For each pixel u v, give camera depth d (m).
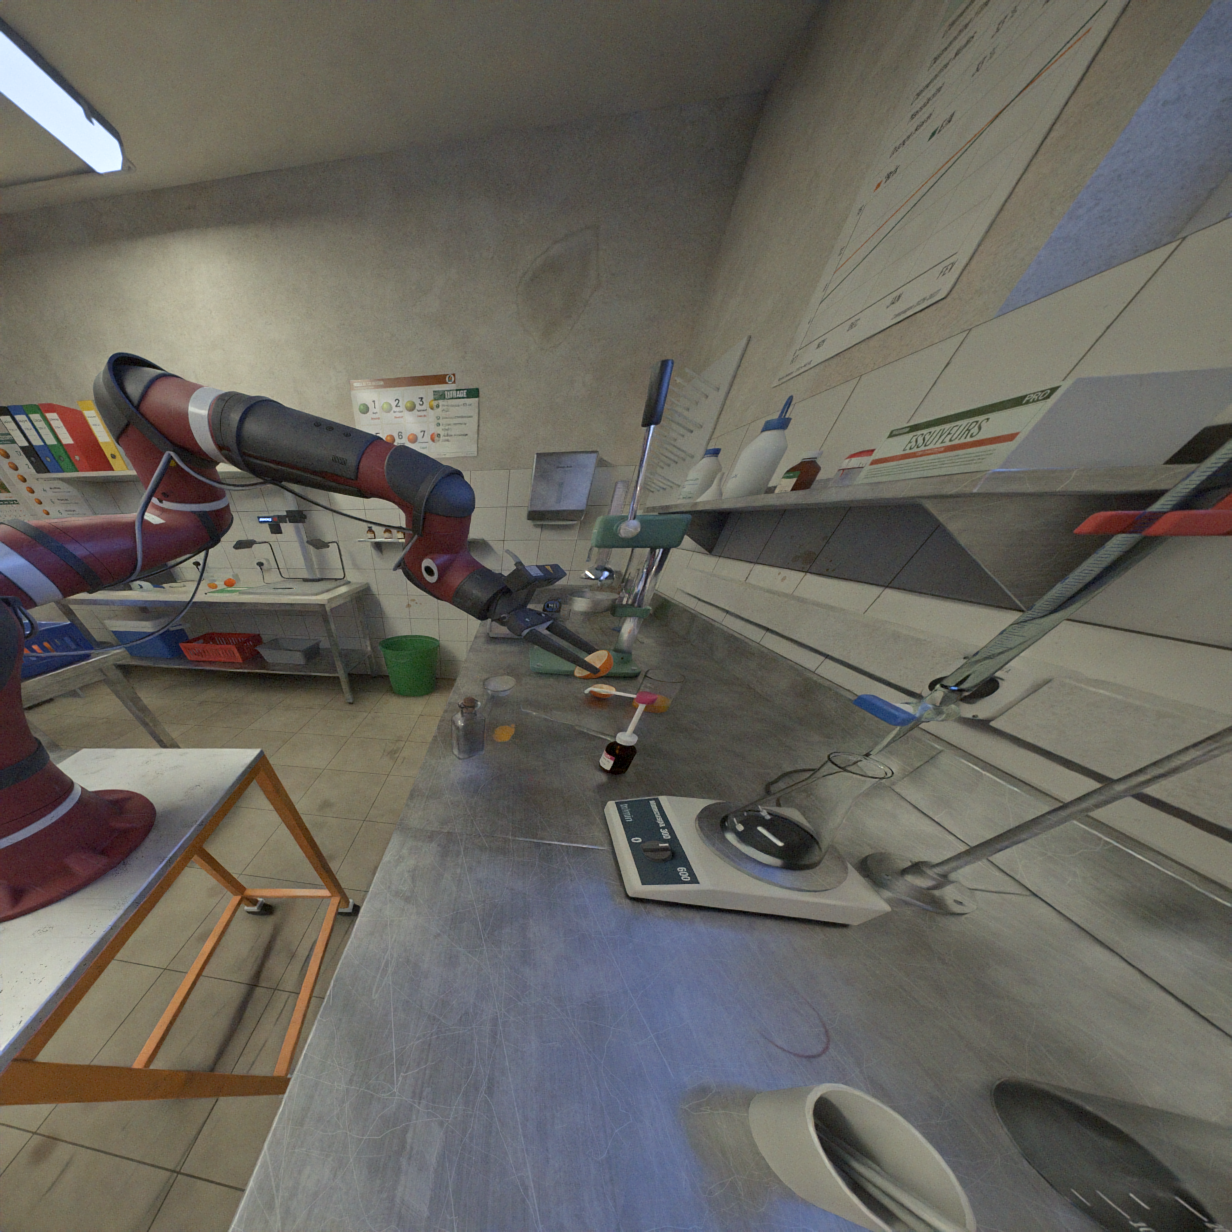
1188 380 0.268
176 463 0.471
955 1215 0.166
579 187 1.228
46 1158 0.692
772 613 0.756
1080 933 0.332
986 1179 0.210
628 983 0.301
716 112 1.104
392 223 1.336
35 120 1.126
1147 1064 0.253
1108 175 0.397
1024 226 0.451
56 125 1.061
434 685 2.562
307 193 1.318
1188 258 0.331
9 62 0.925
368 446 0.391
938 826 0.448
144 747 1.966
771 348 0.922
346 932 1.067
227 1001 0.916
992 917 0.346
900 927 0.339
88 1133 0.720
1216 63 0.352
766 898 0.323
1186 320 0.329
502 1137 0.226
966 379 0.493
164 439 0.431
